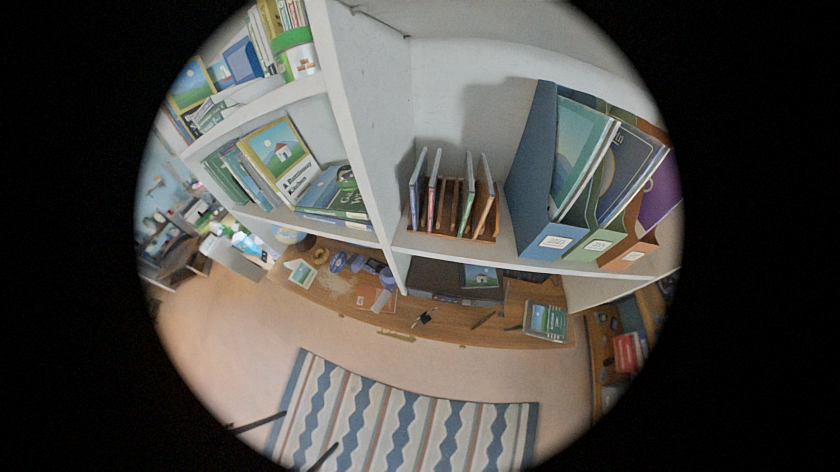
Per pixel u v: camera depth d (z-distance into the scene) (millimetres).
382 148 220
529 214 264
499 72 231
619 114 155
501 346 479
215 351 899
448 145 398
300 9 116
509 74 227
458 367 971
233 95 122
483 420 673
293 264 641
